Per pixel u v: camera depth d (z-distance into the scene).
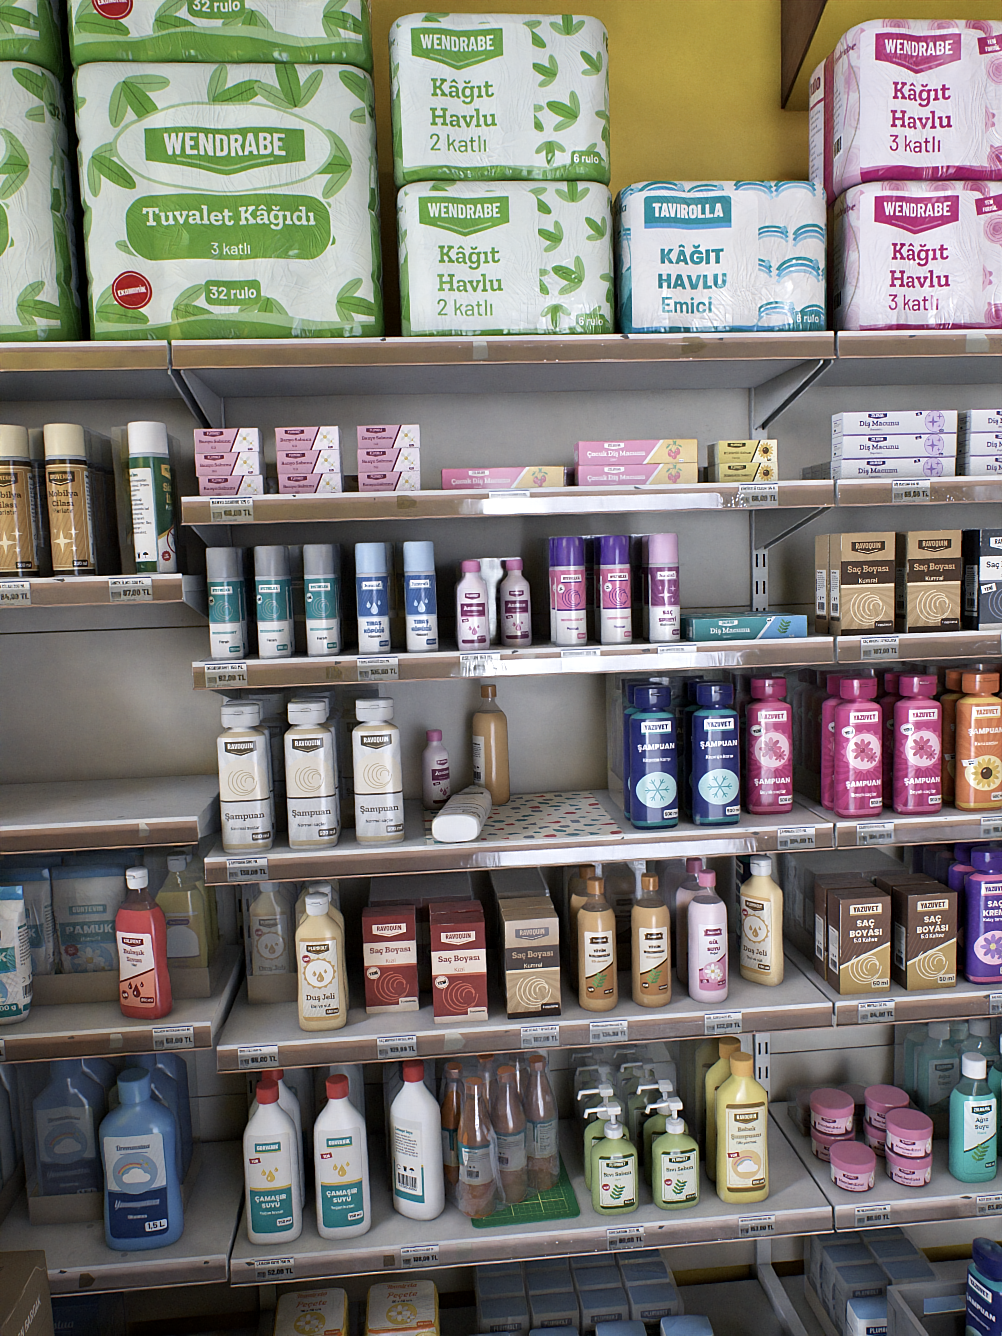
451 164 1.503
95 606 1.835
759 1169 1.715
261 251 1.488
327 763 1.582
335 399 1.836
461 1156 1.696
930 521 1.957
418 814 1.788
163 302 1.489
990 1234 2.125
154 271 1.486
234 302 1.498
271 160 1.476
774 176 1.907
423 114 1.491
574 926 1.733
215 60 1.466
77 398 1.766
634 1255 1.927
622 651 1.573
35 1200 1.701
